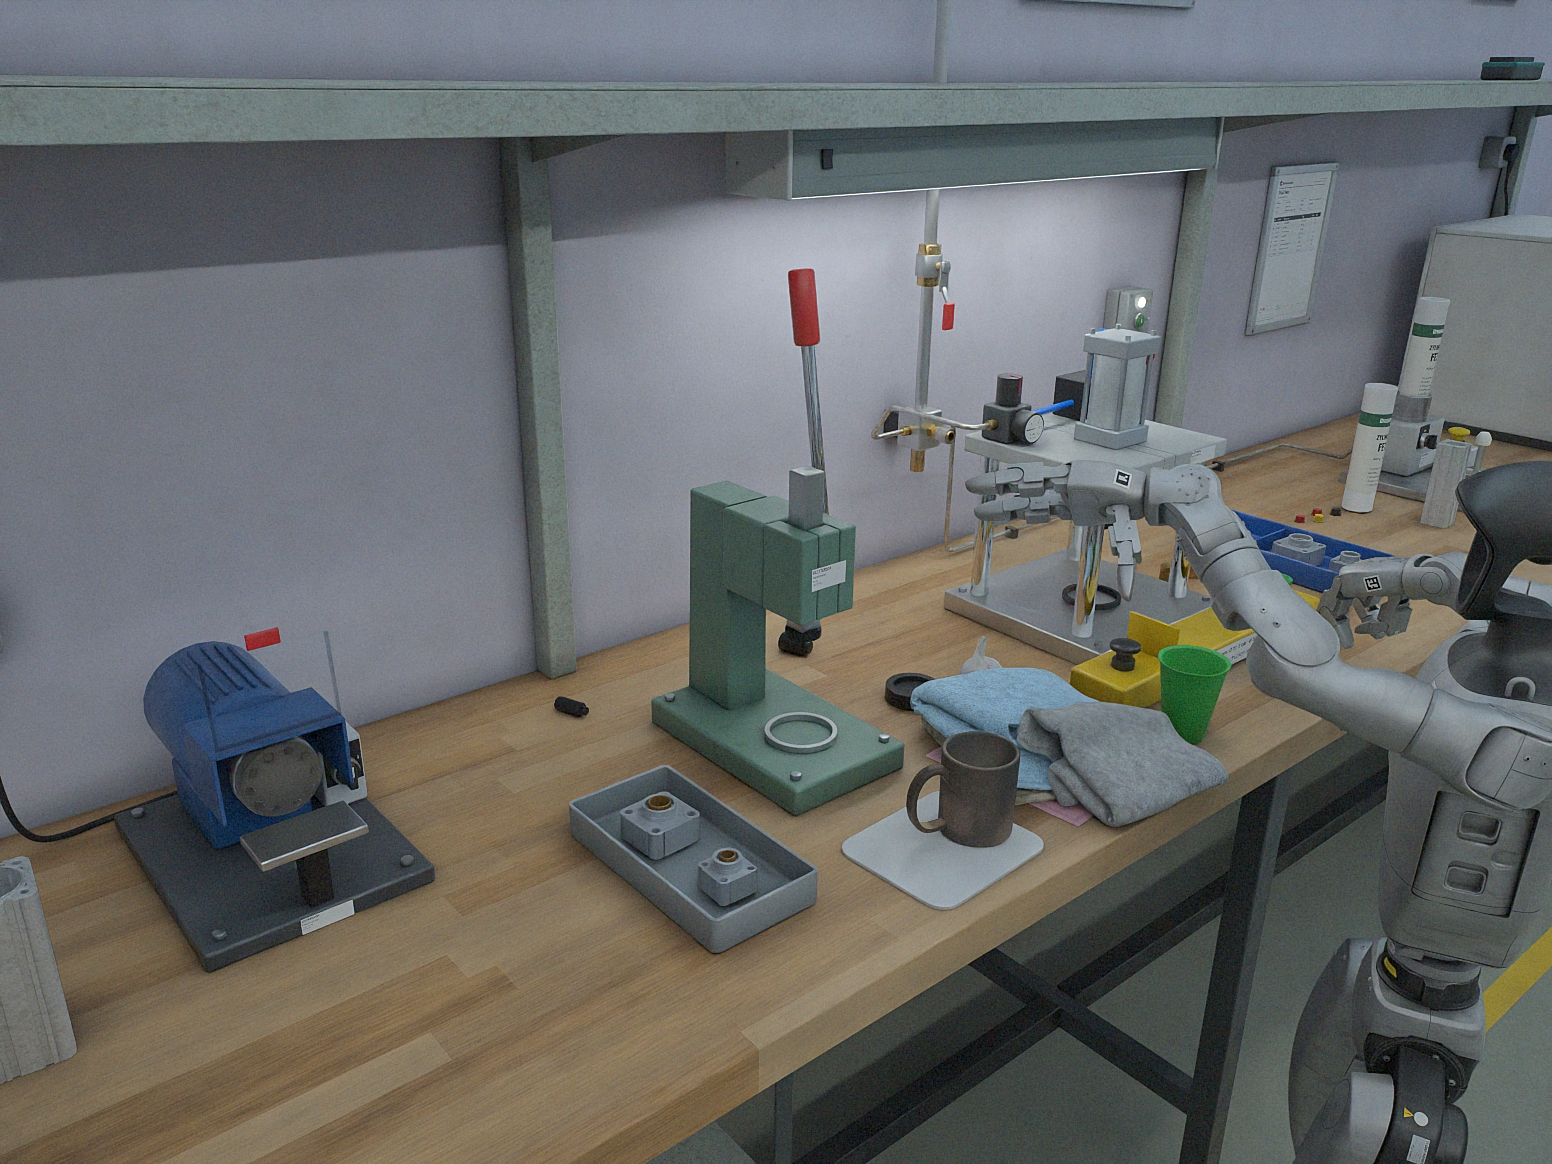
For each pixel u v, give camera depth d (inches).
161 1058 40.90
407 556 60.52
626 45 59.84
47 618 51.10
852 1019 44.48
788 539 52.75
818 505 53.53
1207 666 60.90
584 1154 37.54
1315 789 122.97
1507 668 45.03
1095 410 69.05
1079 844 52.62
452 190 56.49
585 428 64.83
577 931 46.96
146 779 55.70
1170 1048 90.18
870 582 79.23
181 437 52.27
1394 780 47.93
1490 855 45.44
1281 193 99.92
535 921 47.48
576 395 63.88
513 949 45.98
